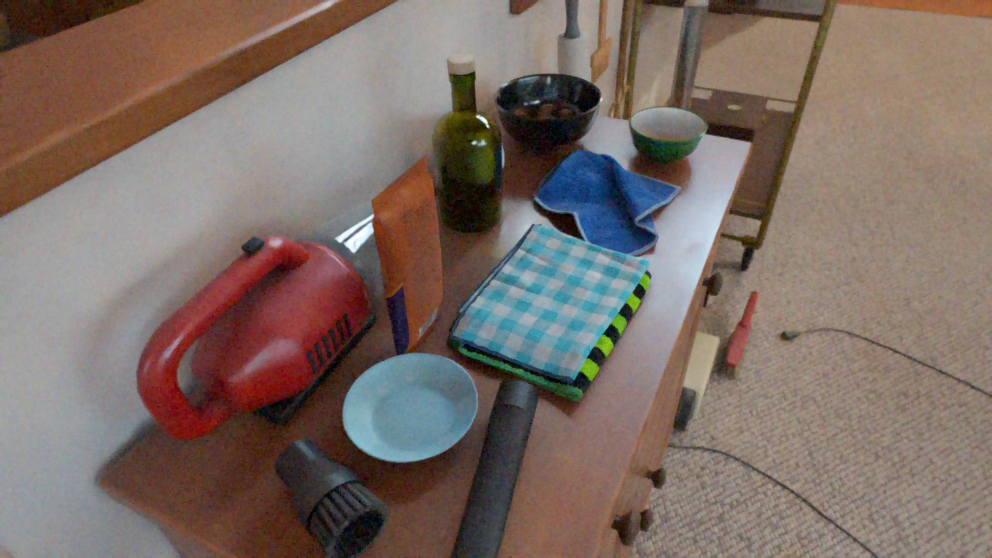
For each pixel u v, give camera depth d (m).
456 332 0.626
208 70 0.512
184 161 0.541
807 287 1.818
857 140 2.444
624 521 0.579
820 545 1.246
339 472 0.468
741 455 1.407
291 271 0.550
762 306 1.766
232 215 0.605
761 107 2.058
